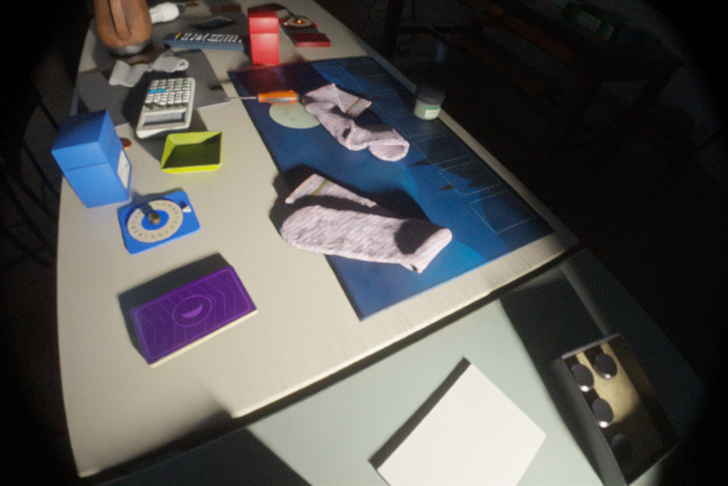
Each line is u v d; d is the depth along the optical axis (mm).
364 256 417
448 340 373
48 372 883
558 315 415
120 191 411
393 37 2550
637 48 1415
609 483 285
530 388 350
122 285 354
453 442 304
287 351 340
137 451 261
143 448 263
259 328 350
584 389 343
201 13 872
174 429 278
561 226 521
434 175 549
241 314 350
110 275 359
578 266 473
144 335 319
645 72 1541
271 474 270
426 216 487
